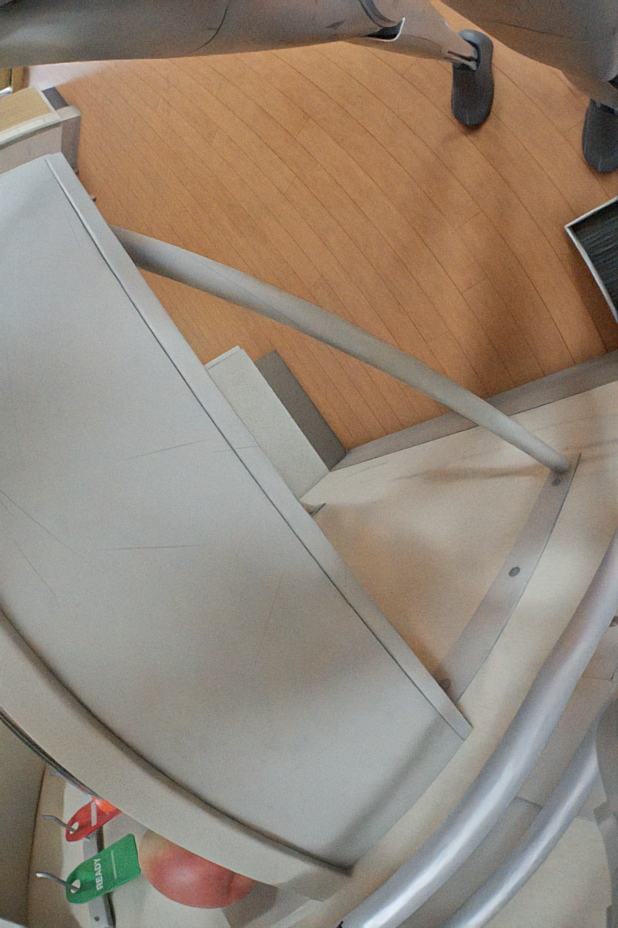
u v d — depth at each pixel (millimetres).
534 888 72
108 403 147
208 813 120
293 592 170
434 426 935
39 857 206
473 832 79
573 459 398
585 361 573
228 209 989
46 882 157
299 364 1224
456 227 606
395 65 425
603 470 344
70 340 142
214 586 155
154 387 157
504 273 598
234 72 616
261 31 144
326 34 175
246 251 1060
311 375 1215
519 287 593
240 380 1190
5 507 119
